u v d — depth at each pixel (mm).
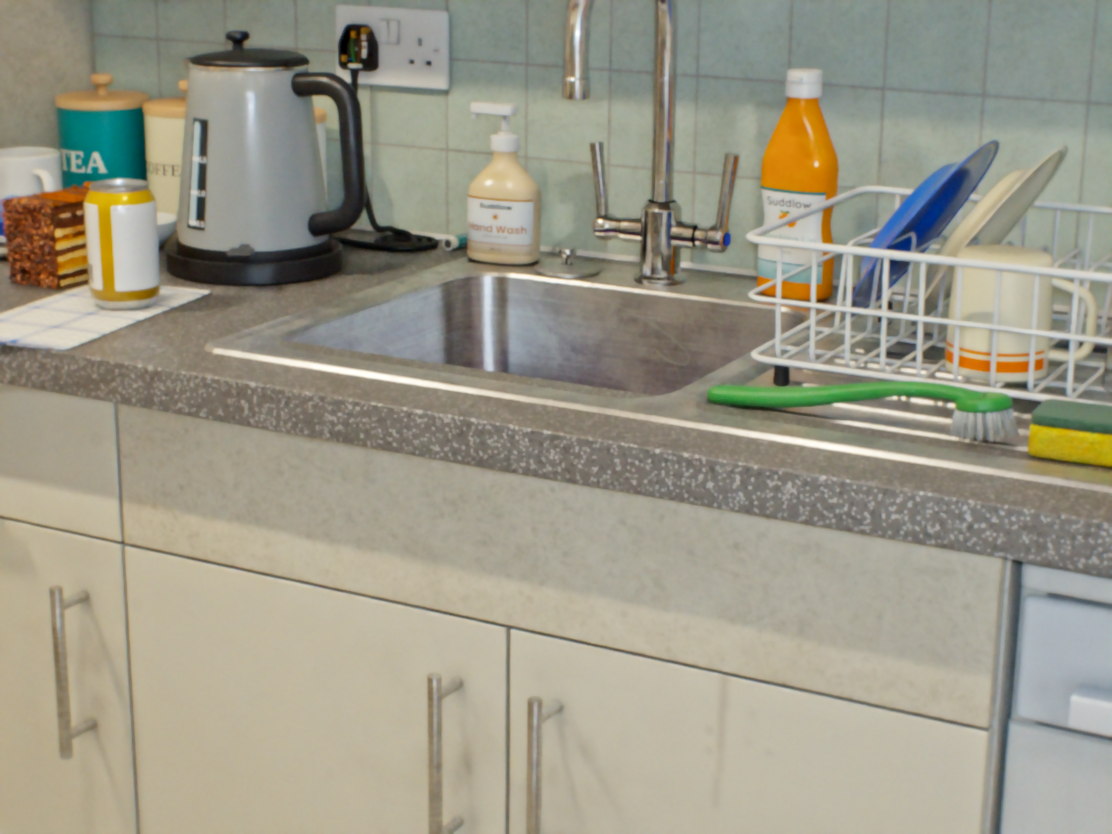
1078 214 1880
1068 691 1414
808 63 1970
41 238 1939
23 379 1741
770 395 1553
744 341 1924
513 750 1635
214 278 1978
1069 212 1883
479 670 1631
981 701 1425
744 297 1941
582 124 2106
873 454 1446
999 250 1590
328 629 1697
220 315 1852
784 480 1412
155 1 2333
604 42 2071
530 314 2032
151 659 1805
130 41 2365
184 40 2327
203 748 1801
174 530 1754
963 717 1435
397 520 1634
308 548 1686
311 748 1739
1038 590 1411
